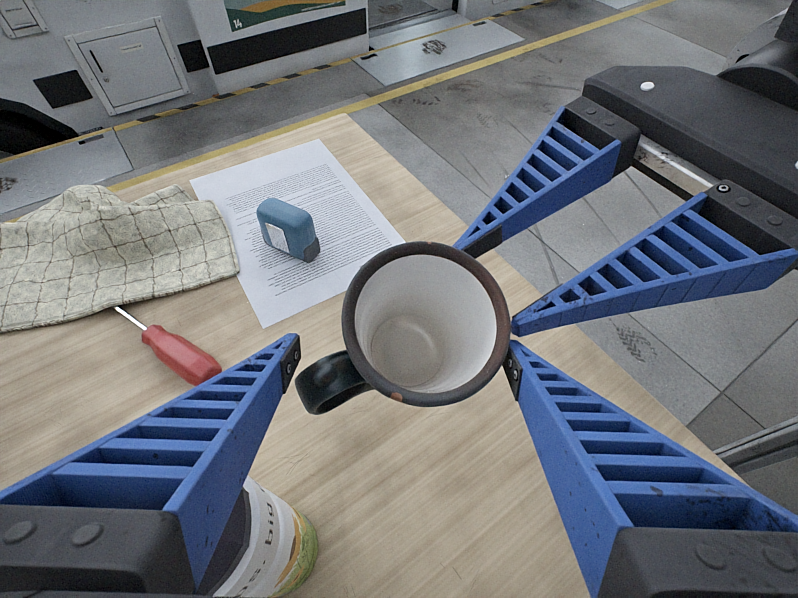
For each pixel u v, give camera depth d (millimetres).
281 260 519
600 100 211
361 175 619
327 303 484
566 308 160
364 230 553
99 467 92
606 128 196
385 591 326
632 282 157
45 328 456
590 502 91
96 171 1830
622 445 106
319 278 504
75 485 91
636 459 99
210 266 506
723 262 151
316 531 349
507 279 511
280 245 500
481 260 528
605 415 117
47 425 395
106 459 100
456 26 2775
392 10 2883
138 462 100
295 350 163
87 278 491
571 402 124
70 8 1731
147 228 503
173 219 519
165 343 416
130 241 497
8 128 1900
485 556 342
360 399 417
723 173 174
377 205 582
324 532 349
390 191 600
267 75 2299
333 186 603
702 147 176
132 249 502
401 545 345
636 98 194
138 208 503
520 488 372
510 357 158
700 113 181
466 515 359
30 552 72
